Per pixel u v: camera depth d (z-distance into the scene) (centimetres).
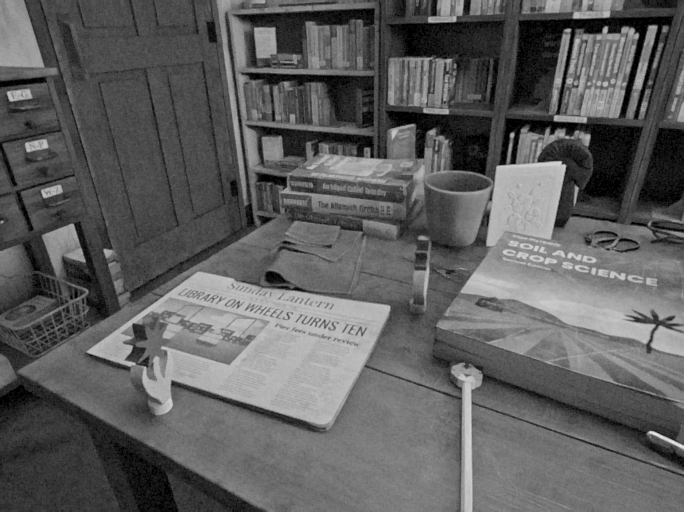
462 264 65.1
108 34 169.3
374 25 185.3
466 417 38.8
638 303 47.9
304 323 52.1
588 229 74.9
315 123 218.3
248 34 226.2
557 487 33.7
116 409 41.7
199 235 230.7
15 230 115.8
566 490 33.5
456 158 207.1
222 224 244.5
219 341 49.5
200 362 46.4
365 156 212.6
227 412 41.1
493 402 41.4
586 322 45.5
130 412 41.3
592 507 32.2
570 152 69.5
